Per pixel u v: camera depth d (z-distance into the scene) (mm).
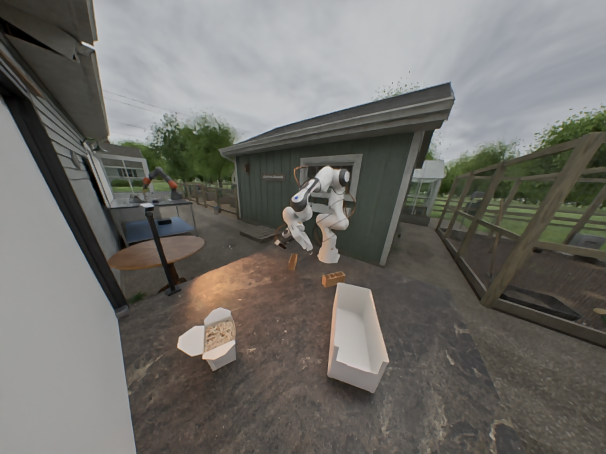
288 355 507
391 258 3117
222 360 451
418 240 4346
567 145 1399
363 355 512
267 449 317
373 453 319
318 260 1176
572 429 879
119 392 344
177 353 489
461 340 583
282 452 315
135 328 559
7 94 337
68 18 995
